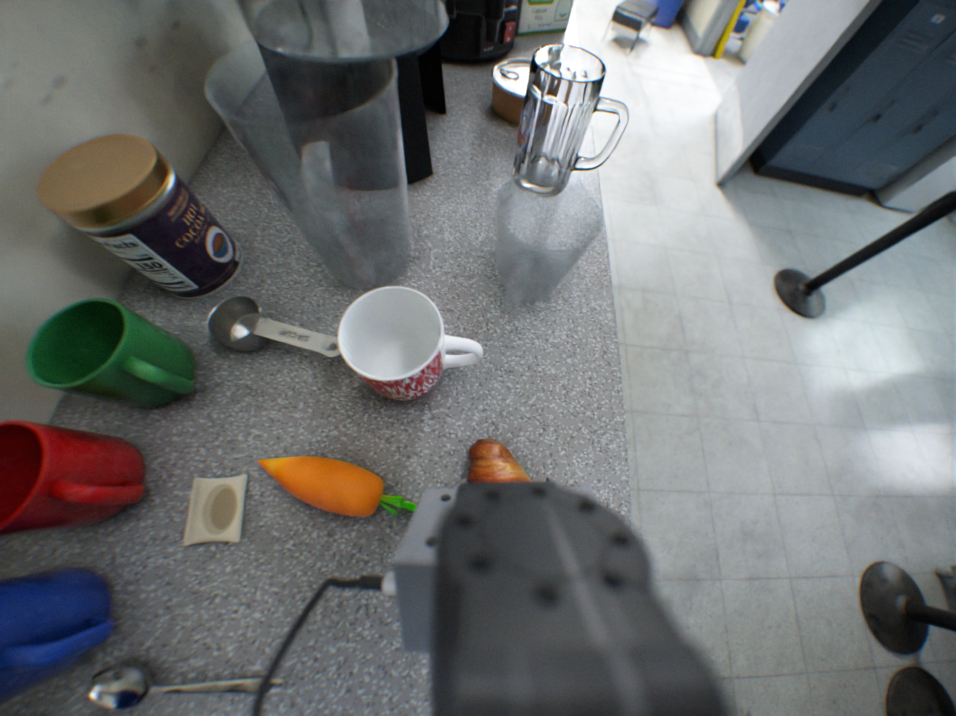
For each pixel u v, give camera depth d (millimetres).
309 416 311
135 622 233
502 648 53
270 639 240
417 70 333
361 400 322
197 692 215
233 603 246
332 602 254
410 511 276
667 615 61
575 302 389
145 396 270
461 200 438
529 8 602
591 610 62
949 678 992
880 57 1331
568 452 320
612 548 81
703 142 2090
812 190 2020
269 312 350
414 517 188
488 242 413
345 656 241
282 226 397
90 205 225
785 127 1782
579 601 64
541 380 347
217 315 316
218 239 330
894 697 949
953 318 1699
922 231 1996
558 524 90
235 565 257
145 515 264
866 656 1007
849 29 1151
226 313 325
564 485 308
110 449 247
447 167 461
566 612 61
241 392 314
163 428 293
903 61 1329
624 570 73
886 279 1761
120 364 235
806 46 1381
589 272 409
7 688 166
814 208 1944
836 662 996
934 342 1608
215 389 312
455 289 382
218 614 242
